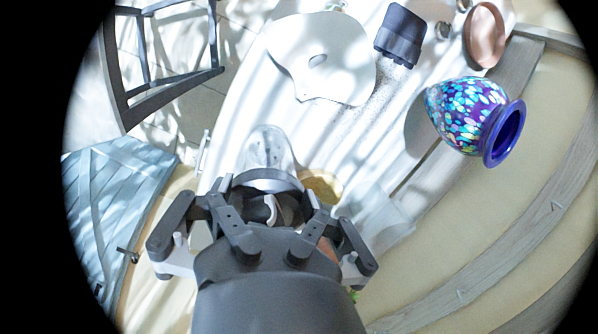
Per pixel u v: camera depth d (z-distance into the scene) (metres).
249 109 0.274
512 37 0.309
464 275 0.289
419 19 0.252
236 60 0.854
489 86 0.199
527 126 0.288
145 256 0.504
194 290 0.569
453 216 0.390
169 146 0.969
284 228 0.116
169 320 0.388
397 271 0.451
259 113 0.283
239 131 0.289
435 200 0.414
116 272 0.323
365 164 0.419
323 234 0.148
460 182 0.404
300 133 0.328
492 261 0.255
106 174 0.518
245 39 0.804
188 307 0.490
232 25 0.733
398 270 0.450
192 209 0.100
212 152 0.292
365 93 0.285
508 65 0.320
